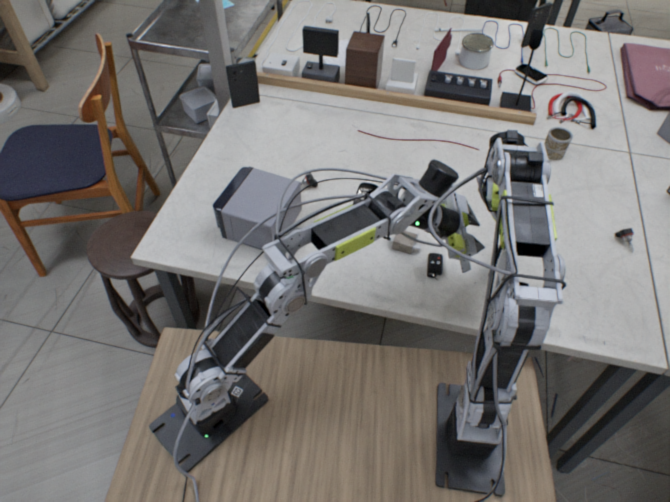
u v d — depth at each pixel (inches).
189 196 53.98
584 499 64.14
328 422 42.12
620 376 46.96
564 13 142.70
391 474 39.64
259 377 44.50
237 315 37.59
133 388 72.38
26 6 115.39
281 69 65.74
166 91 116.97
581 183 56.08
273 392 43.66
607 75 69.41
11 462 65.90
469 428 38.52
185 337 46.84
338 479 39.36
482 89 63.14
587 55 72.51
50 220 77.14
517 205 31.43
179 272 48.76
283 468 39.81
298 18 77.89
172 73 121.53
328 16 77.32
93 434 68.28
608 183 56.15
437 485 39.03
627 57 70.36
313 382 44.28
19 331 77.78
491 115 62.65
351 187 55.17
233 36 71.28
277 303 35.05
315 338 77.79
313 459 40.26
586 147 59.91
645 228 52.10
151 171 100.29
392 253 49.57
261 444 40.93
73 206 94.22
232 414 41.54
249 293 82.76
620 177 56.78
